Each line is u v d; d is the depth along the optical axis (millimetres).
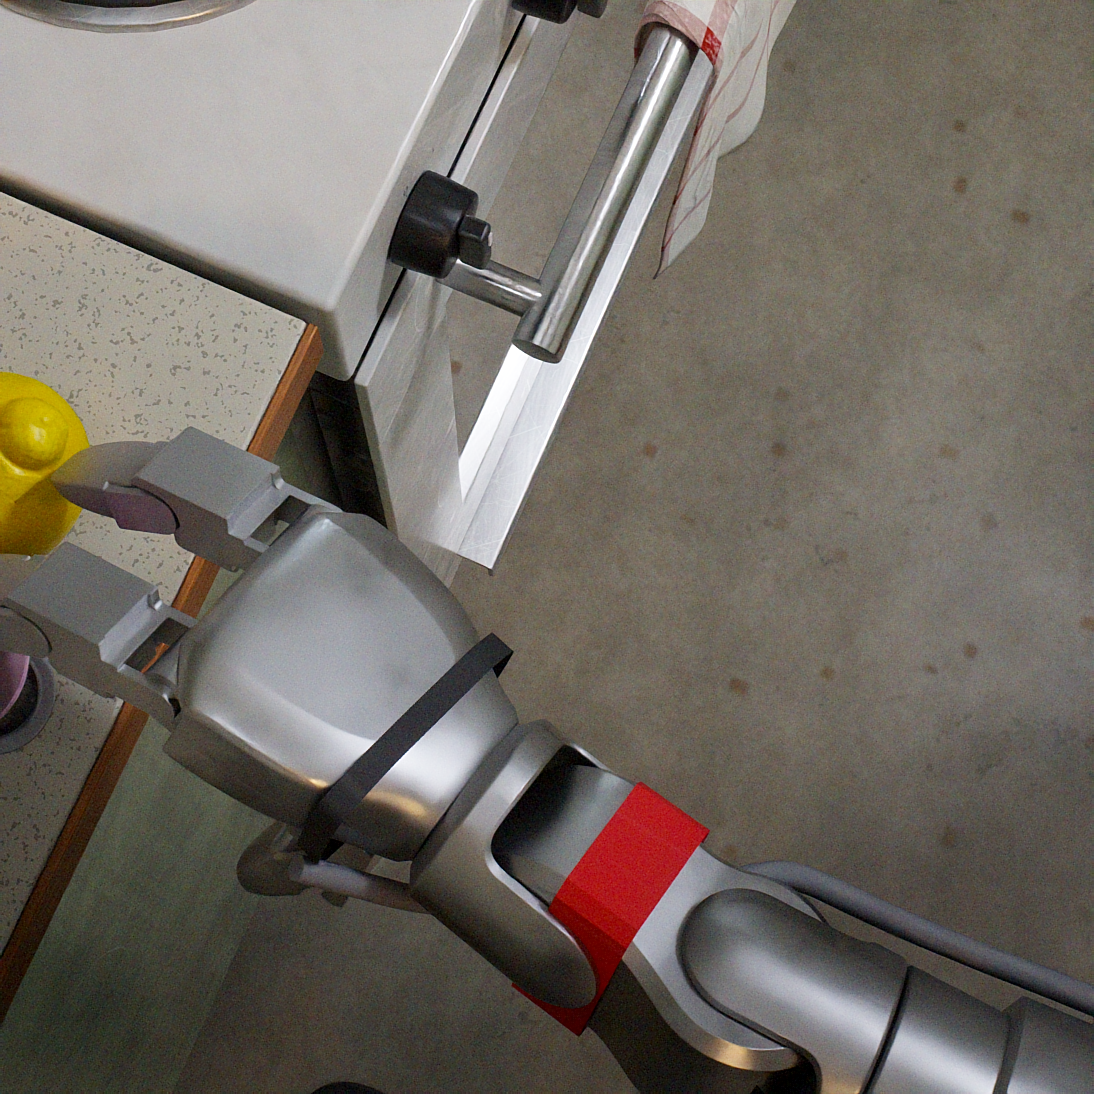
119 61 895
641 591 1712
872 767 1663
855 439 1746
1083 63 1843
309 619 672
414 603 685
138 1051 1305
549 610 1710
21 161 882
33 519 775
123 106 889
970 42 1853
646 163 1021
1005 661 1685
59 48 898
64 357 855
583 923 635
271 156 879
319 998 1623
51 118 888
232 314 858
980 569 1709
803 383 1762
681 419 1756
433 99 887
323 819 645
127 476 733
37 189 881
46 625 676
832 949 636
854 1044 620
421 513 1274
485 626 1708
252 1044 1614
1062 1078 617
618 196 1010
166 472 720
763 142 1830
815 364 1767
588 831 650
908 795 1655
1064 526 1717
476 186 1019
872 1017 623
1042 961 1614
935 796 1654
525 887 644
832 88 1844
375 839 659
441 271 914
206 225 871
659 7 1036
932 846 1643
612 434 1754
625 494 1738
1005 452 1738
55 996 1021
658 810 657
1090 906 1625
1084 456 1735
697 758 1670
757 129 1834
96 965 1084
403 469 1144
